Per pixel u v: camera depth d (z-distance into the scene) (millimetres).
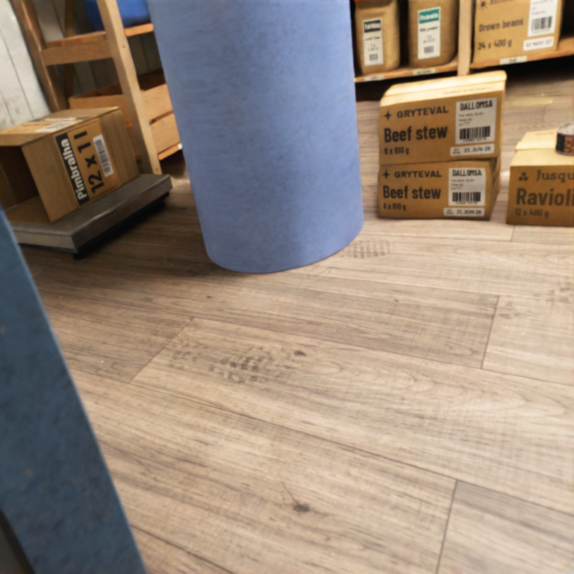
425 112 1174
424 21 2245
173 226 1568
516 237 1125
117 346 1046
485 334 868
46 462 268
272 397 829
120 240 1545
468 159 1191
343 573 571
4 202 1644
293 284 1130
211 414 822
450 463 665
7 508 252
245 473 709
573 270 981
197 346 993
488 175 1173
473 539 578
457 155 1188
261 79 1008
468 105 1135
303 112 1054
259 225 1143
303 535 616
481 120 1138
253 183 1101
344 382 828
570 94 1938
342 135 1139
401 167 1260
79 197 1539
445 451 682
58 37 2001
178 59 1051
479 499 617
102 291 1273
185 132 1146
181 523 662
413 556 573
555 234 1106
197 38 999
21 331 249
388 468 674
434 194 1248
